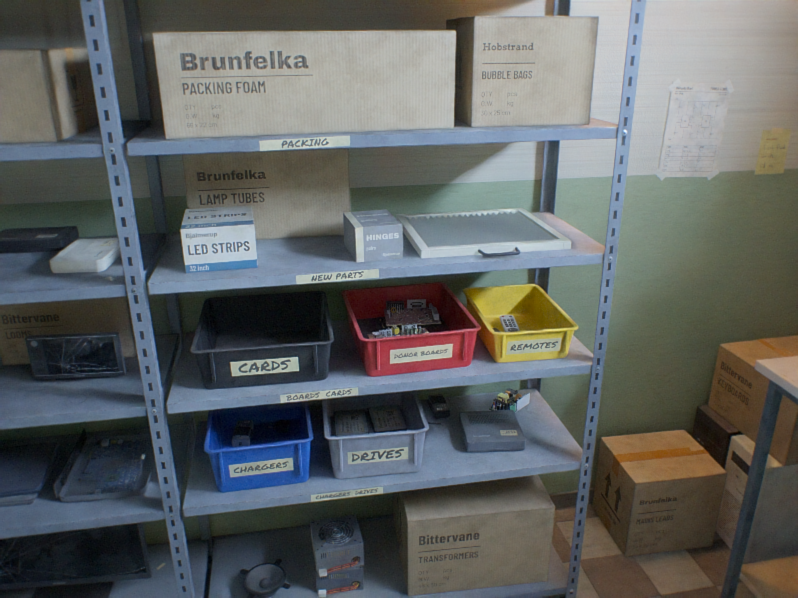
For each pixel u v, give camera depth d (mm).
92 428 2149
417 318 1990
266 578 2130
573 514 2578
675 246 2294
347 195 1856
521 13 1924
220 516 2357
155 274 1598
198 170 1767
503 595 2105
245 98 1469
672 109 2109
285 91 1482
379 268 1629
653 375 2475
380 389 1750
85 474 1896
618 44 2007
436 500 2077
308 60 1468
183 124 1461
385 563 2238
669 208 2237
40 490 1839
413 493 2111
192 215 1682
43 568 1999
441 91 1556
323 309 1961
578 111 1630
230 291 2068
